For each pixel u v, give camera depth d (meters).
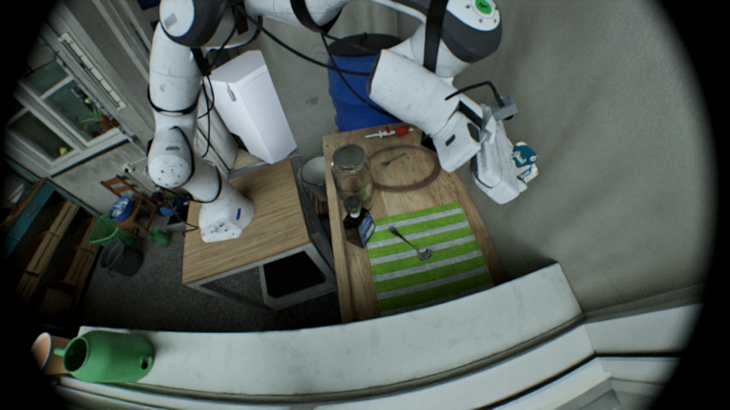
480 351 0.287
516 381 0.234
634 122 0.176
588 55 0.211
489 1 0.187
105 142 1.095
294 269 1.120
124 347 0.256
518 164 0.338
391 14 0.931
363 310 0.537
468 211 0.672
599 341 0.221
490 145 0.308
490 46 0.212
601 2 0.164
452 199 0.705
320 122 1.424
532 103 0.353
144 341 0.307
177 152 0.382
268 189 0.771
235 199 0.634
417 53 0.283
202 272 0.600
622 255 0.214
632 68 0.160
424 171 0.786
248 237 0.662
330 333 0.333
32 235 1.066
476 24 0.192
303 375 0.294
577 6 0.196
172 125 0.418
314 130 1.468
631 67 0.160
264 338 0.332
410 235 0.647
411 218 0.680
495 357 0.276
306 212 1.627
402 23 0.906
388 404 0.245
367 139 0.916
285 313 1.212
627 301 0.202
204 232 0.652
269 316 1.205
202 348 0.320
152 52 0.281
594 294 0.262
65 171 1.117
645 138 0.166
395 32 1.012
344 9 0.886
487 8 0.186
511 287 0.338
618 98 0.189
